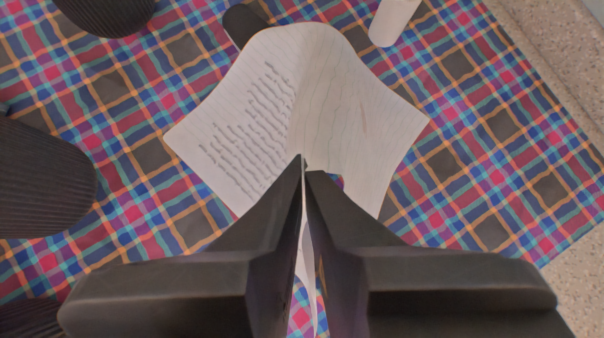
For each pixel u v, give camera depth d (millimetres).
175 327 52
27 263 257
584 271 289
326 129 126
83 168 239
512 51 323
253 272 56
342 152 130
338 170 112
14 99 279
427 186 292
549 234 292
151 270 51
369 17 318
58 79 285
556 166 304
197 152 281
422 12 323
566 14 285
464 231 287
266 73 275
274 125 279
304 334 262
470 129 305
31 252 259
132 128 282
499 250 286
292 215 96
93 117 282
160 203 273
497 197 295
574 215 297
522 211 294
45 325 207
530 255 287
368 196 212
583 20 278
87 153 276
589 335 279
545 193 299
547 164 304
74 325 51
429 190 291
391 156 280
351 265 61
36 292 254
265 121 282
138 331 53
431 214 288
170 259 59
